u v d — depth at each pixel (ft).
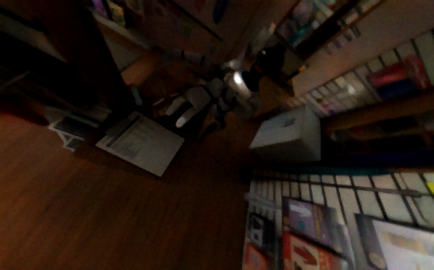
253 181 5.284
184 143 1.898
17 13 0.572
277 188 4.149
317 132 4.581
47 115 1.976
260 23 3.844
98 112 1.998
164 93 2.028
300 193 3.468
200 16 4.081
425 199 1.780
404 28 3.017
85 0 0.779
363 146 6.983
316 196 3.067
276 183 4.274
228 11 3.754
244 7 3.564
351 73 4.319
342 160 7.703
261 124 7.332
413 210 1.829
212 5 3.727
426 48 3.165
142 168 1.491
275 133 5.198
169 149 1.736
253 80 1.857
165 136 1.777
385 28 3.128
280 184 4.119
